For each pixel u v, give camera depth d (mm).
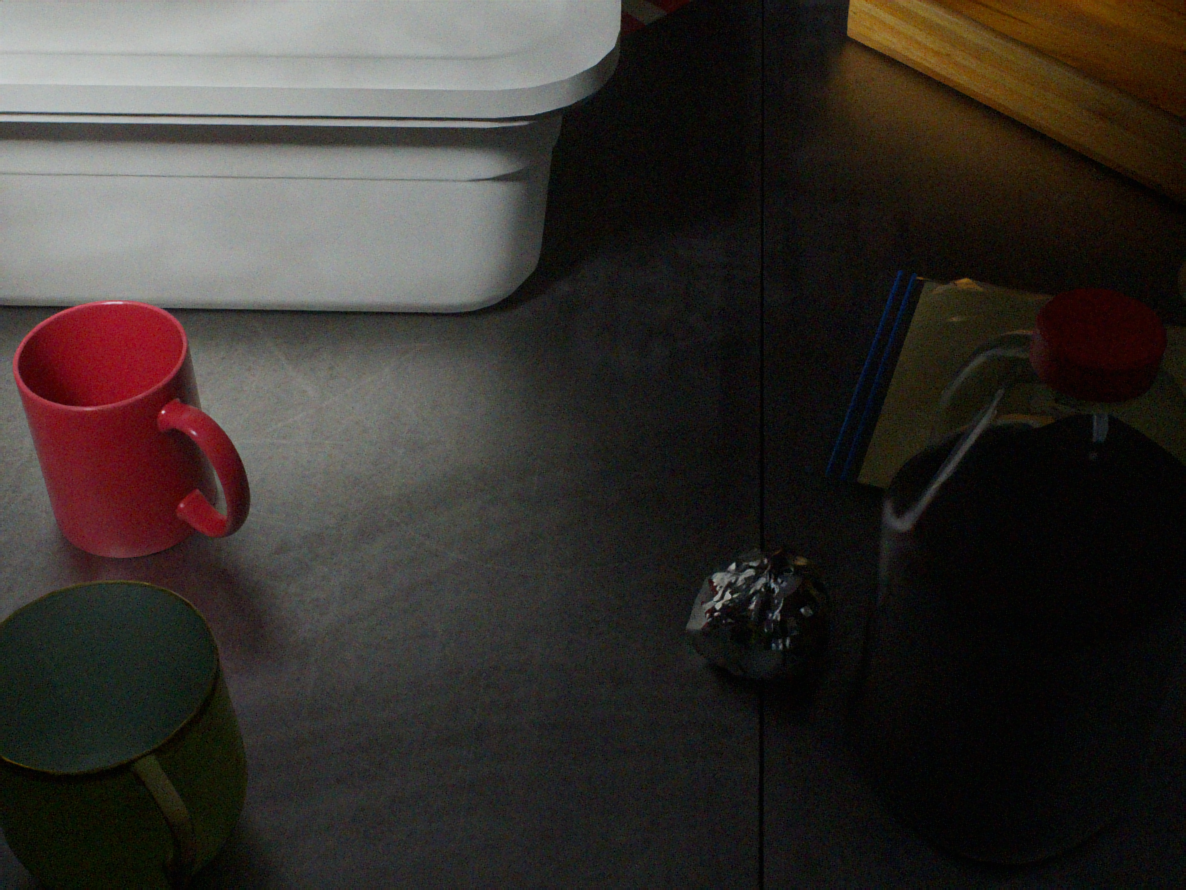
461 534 848
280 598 818
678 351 951
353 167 877
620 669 784
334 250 925
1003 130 1114
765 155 1094
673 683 778
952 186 1067
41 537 849
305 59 827
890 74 1166
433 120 826
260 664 788
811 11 1230
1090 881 701
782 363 943
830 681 778
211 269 938
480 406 918
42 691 706
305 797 734
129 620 701
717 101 1142
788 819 724
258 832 721
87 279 947
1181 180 1036
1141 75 1142
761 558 763
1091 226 1035
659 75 1167
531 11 869
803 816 725
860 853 711
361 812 728
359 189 892
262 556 838
